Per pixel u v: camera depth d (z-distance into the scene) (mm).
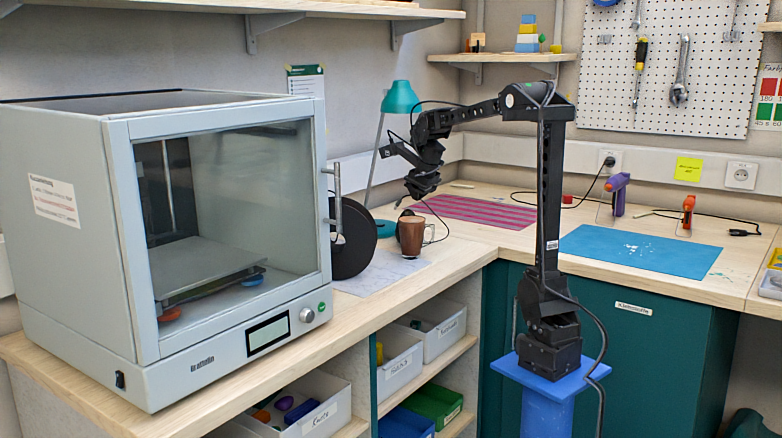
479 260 1622
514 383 1816
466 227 1881
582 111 2144
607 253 1631
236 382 1030
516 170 2386
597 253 1632
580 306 1185
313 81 1775
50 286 1033
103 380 993
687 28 1883
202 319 973
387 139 2118
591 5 2039
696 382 1481
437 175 1627
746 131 1853
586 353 1644
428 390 1953
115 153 803
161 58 1380
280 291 1097
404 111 1608
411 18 1877
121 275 865
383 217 1999
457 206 2121
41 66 1183
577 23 2105
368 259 1438
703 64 1880
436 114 1495
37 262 1042
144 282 870
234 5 1231
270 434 1222
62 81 1218
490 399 1910
